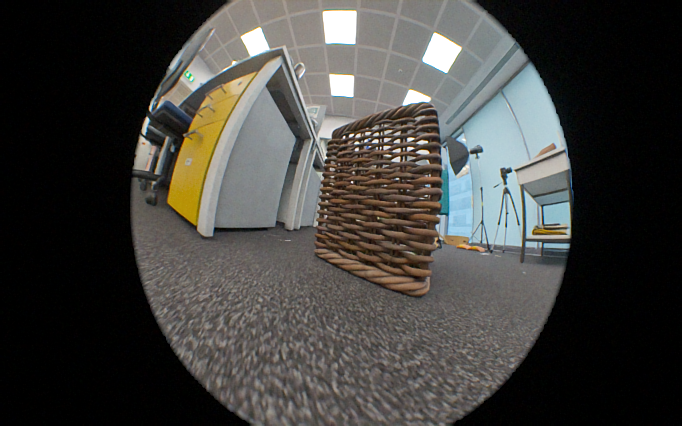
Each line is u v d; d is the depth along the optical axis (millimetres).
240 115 248
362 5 627
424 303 193
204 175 211
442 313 152
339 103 2686
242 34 684
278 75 366
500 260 524
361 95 2365
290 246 462
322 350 86
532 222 609
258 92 280
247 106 261
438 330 113
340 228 388
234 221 363
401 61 1402
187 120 227
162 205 175
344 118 3139
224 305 84
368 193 341
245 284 145
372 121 373
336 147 464
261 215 542
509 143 975
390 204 308
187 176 208
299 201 953
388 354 87
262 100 365
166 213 158
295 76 422
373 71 1737
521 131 698
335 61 1614
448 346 80
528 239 342
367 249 322
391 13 674
